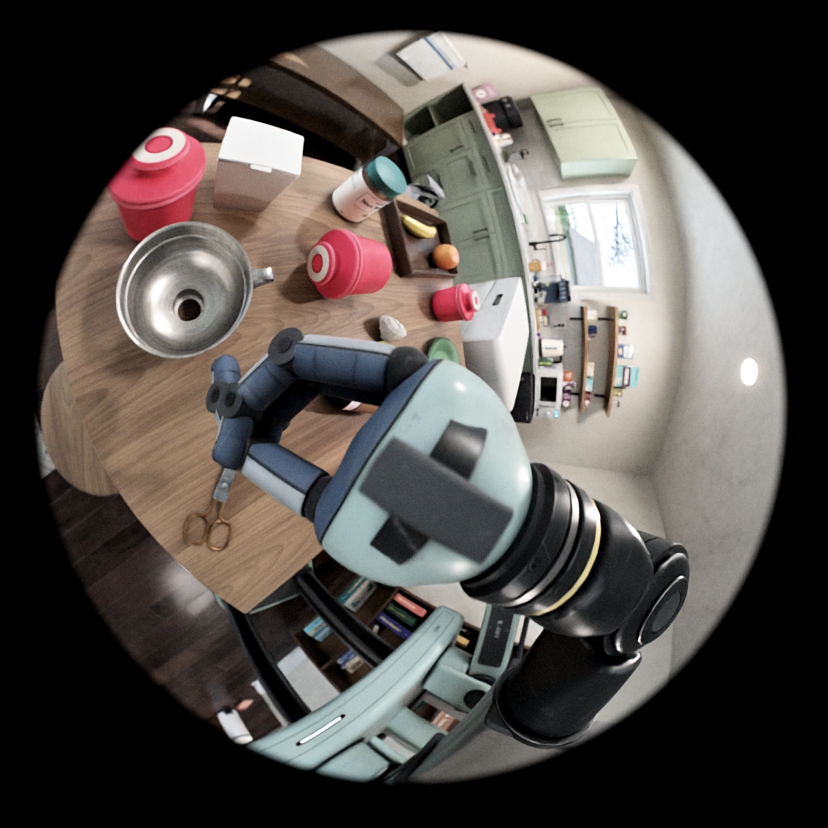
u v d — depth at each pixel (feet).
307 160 0.658
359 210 0.885
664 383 3.946
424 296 1.659
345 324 1.104
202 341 0.501
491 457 0.187
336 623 1.734
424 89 1.929
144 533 1.235
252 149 0.280
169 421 0.488
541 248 4.844
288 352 0.245
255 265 0.669
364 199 0.804
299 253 0.816
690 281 2.184
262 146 0.298
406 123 3.315
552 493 0.181
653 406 4.404
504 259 4.227
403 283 1.440
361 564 0.182
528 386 5.464
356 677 2.331
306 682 2.089
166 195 0.175
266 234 0.663
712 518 1.398
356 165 3.087
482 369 2.583
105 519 0.783
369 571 0.183
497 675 0.755
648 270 3.117
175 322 0.430
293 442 0.929
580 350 5.488
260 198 0.507
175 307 0.450
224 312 0.551
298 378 0.288
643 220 2.469
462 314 1.625
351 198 0.804
